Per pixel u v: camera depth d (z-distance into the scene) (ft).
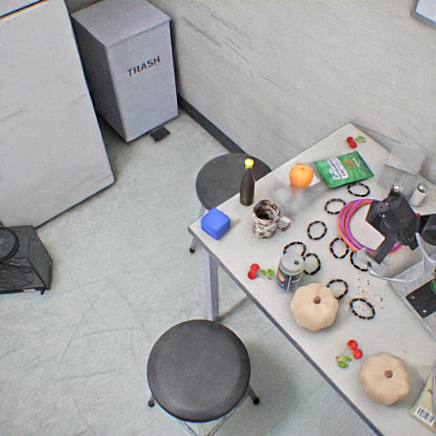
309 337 4.038
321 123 6.120
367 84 5.126
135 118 8.365
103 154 7.438
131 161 8.502
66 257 7.341
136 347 6.489
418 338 4.015
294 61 5.897
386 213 3.772
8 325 6.678
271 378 6.225
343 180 4.938
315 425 5.865
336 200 4.883
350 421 5.885
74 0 7.683
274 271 4.417
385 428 3.590
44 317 6.752
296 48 5.738
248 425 5.877
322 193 4.951
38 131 6.337
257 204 4.517
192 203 7.935
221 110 8.070
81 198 7.765
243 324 6.676
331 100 5.733
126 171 8.364
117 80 7.544
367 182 5.034
